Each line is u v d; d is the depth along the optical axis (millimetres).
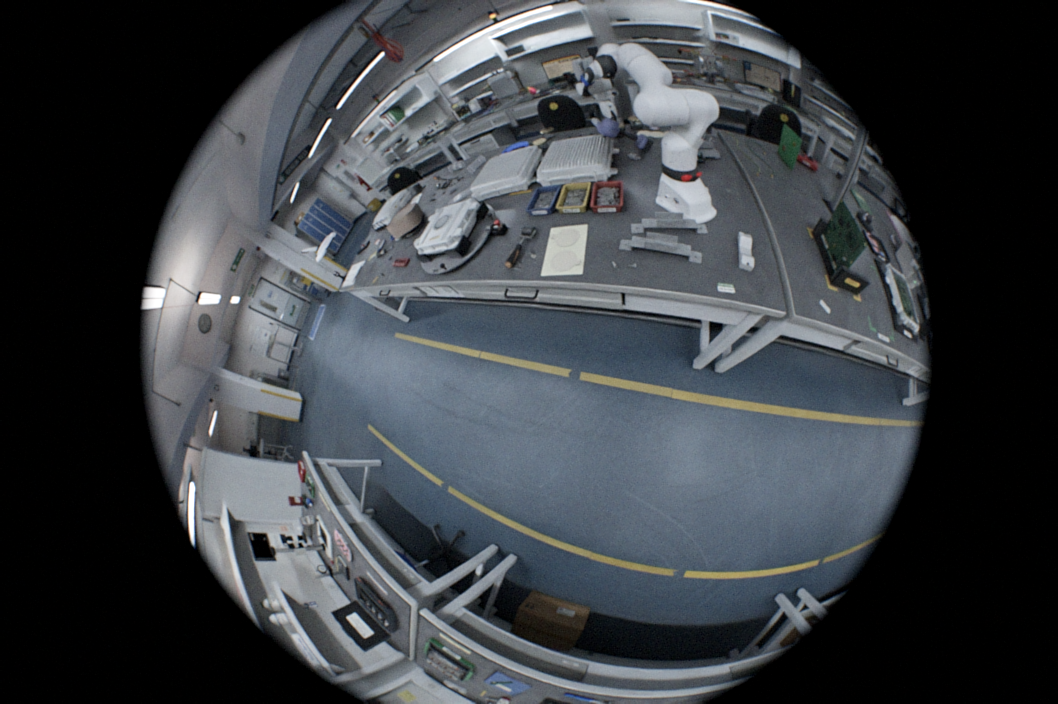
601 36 917
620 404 1259
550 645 601
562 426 1344
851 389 541
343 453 2140
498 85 1535
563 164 728
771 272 413
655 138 739
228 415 2423
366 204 5086
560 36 1015
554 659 322
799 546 395
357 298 3166
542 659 321
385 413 1985
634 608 730
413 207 1065
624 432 1199
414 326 2190
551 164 740
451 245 793
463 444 1551
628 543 953
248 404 1942
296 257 2642
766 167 472
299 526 782
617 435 1208
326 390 2782
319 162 2987
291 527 768
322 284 3473
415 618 442
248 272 2914
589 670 245
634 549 924
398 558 746
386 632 352
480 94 1951
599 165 666
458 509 1392
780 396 860
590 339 1456
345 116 1944
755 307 422
